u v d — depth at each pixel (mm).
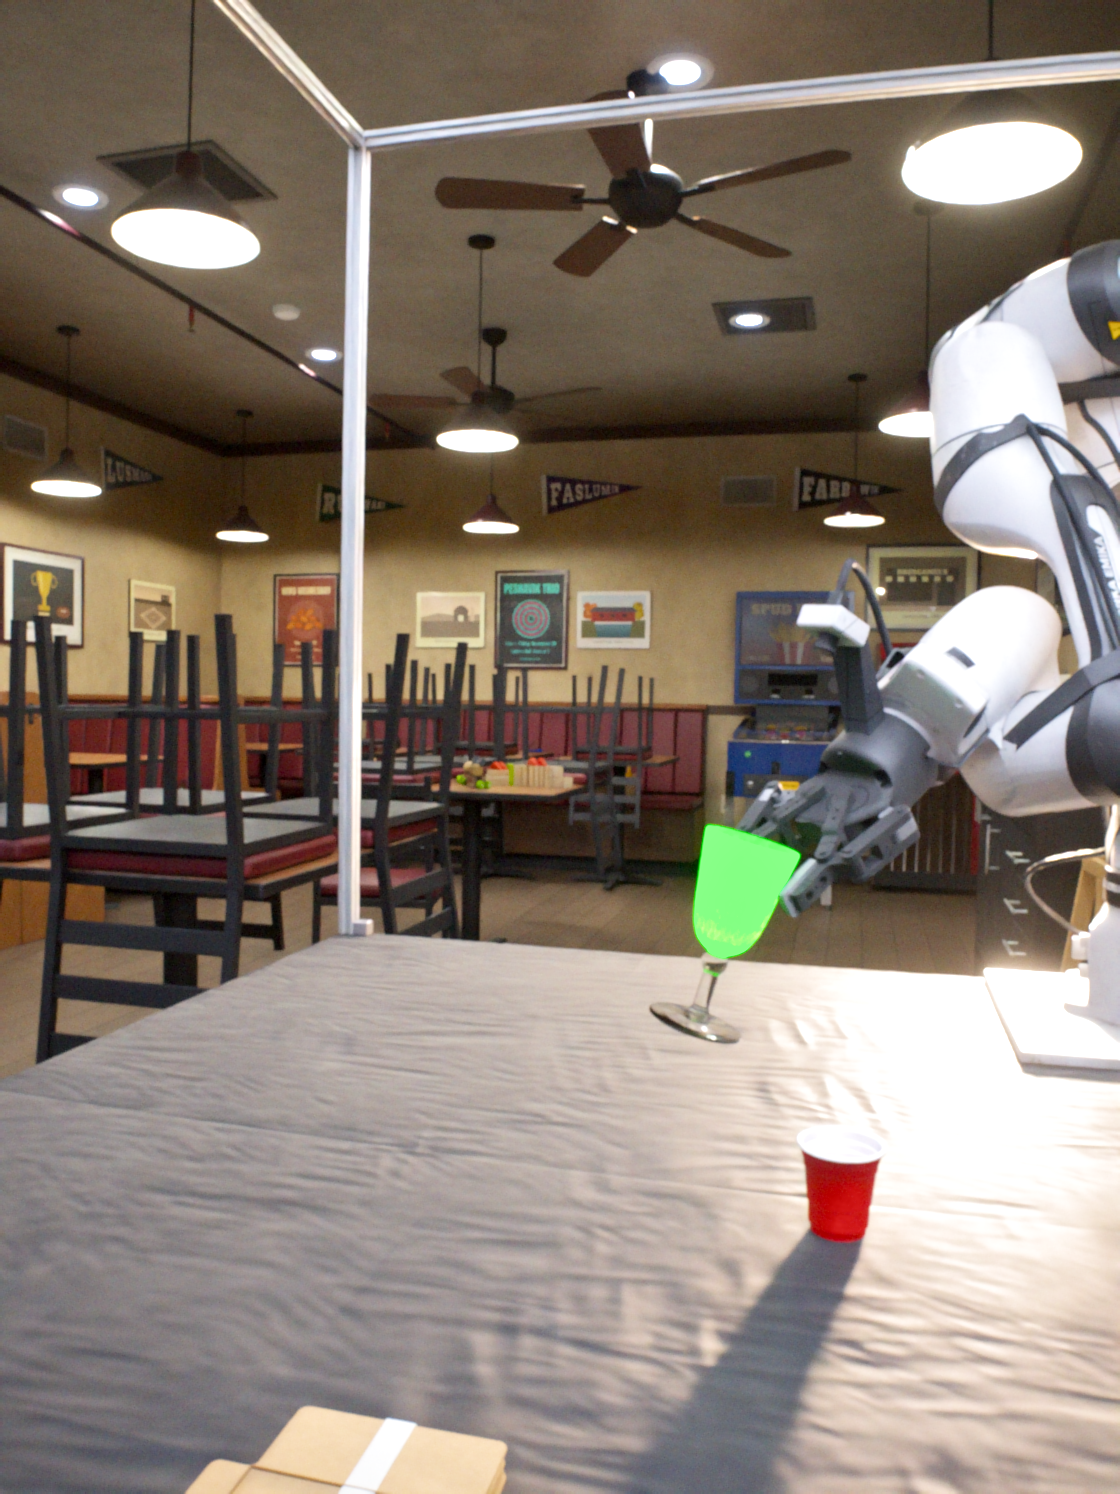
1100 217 4060
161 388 6684
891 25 2928
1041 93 3232
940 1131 798
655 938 5185
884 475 7096
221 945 1992
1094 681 799
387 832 2480
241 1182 694
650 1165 734
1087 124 3397
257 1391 481
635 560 7519
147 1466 429
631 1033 1029
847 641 796
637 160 3008
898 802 806
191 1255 600
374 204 4123
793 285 4865
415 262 4687
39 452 6368
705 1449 448
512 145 3657
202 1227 632
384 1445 420
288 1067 915
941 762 829
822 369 6097
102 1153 731
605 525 7561
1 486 6092
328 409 7159
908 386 6376
